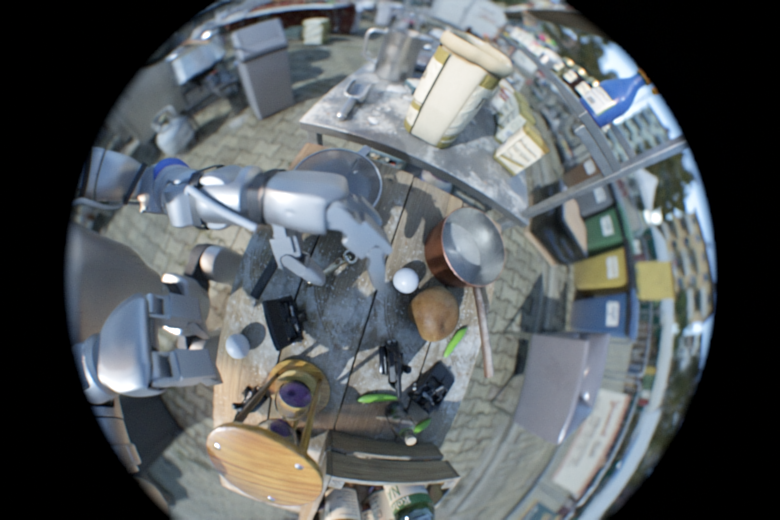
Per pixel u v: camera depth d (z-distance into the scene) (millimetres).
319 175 142
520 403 934
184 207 96
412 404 314
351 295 312
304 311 284
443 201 380
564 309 1616
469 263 373
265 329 269
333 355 293
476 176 393
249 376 248
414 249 349
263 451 84
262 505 596
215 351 322
